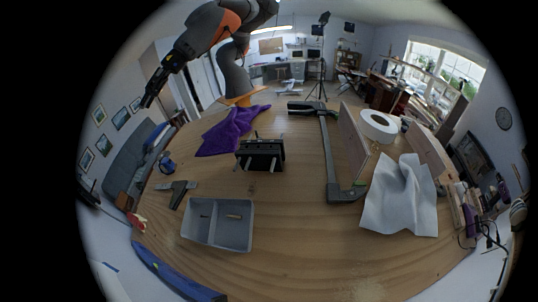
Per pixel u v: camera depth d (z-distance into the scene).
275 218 0.265
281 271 0.209
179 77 1.106
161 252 0.182
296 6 0.849
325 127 0.394
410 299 0.140
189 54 0.113
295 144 0.375
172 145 0.430
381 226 0.226
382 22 0.868
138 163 0.864
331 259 0.222
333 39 2.065
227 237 0.236
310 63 2.909
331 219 0.264
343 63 2.673
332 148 0.368
